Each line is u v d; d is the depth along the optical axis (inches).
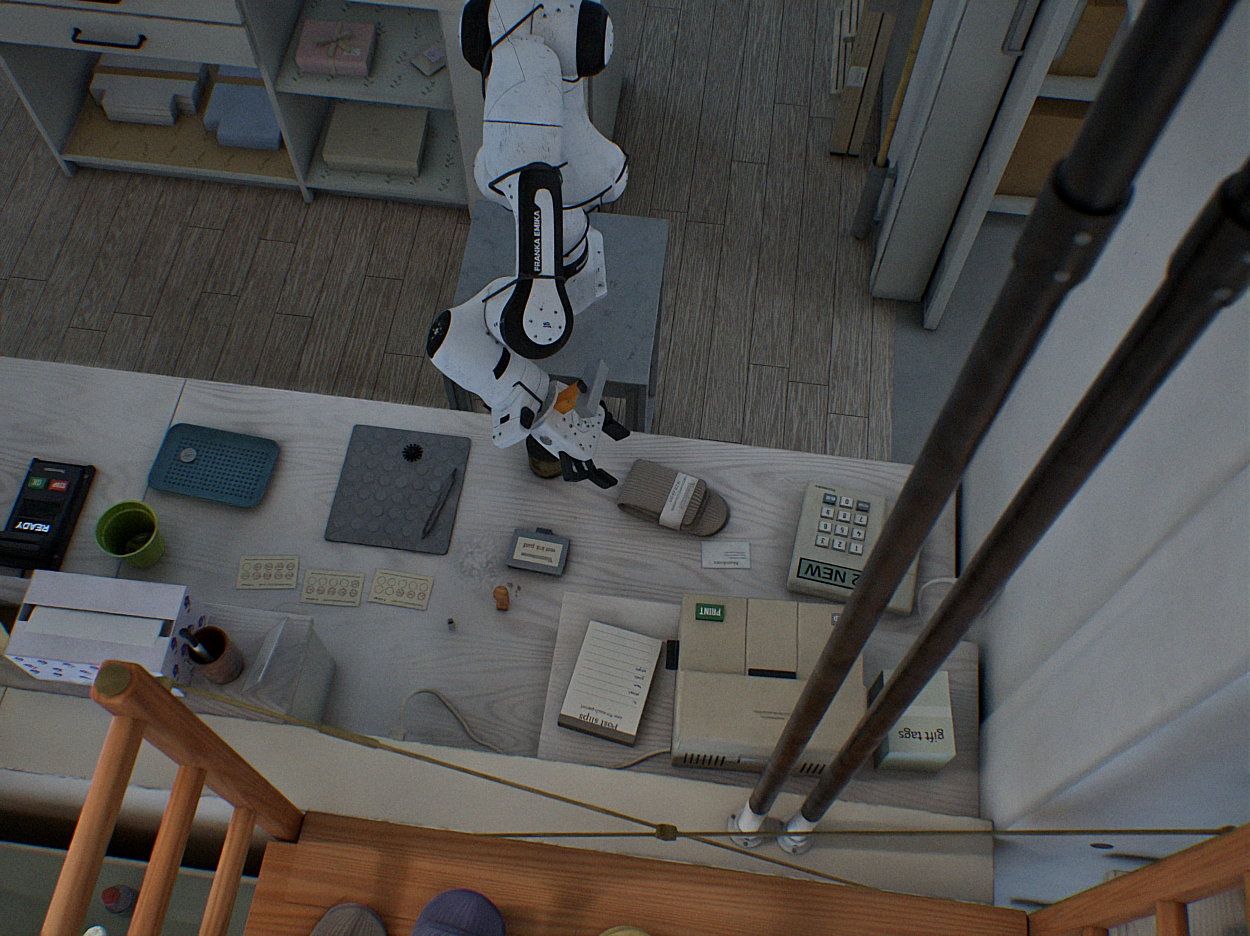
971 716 64.79
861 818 59.74
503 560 74.13
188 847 78.62
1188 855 38.21
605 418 72.86
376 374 122.69
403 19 122.23
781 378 122.85
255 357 123.53
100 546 70.70
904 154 118.28
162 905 39.99
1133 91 15.07
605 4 113.73
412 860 53.54
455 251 130.03
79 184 133.93
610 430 73.72
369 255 129.69
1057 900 71.75
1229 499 38.47
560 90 64.64
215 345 124.17
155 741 39.08
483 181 78.26
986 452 72.00
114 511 72.19
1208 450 41.55
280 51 118.38
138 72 133.42
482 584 73.38
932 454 23.98
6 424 78.31
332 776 60.50
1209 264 17.64
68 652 59.53
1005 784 58.57
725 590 73.32
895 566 28.46
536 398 67.78
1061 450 23.30
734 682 59.46
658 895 52.94
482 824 59.46
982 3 92.99
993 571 28.08
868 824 59.61
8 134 137.25
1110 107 15.51
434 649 71.43
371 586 73.26
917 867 58.68
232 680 62.91
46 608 60.75
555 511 75.71
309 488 76.32
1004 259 130.07
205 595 72.90
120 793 35.61
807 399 121.72
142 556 71.88
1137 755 44.51
